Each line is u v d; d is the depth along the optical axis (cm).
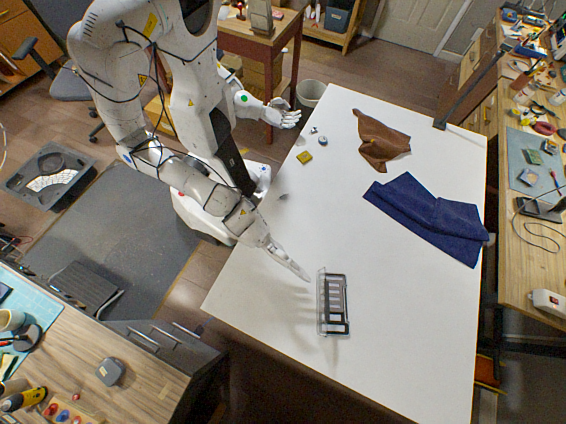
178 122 77.0
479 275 76.3
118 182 174.4
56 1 139.3
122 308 135.9
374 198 87.5
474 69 163.4
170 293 141.0
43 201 150.6
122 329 87.0
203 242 156.5
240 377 123.6
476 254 79.1
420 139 103.1
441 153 99.9
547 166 96.5
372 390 60.9
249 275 73.0
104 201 166.8
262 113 91.9
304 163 93.9
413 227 82.8
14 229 154.1
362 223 83.0
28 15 188.9
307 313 68.8
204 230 134.5
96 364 63.6
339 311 69.0
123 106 49.2
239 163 107.2
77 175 160.6
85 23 37.0
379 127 101.9
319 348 64.8
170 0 43.6
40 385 60.7
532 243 79.6
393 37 274.8
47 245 150.4
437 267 76.9
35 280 79.1
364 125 102.3
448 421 58.5
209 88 69.5
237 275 72.8
